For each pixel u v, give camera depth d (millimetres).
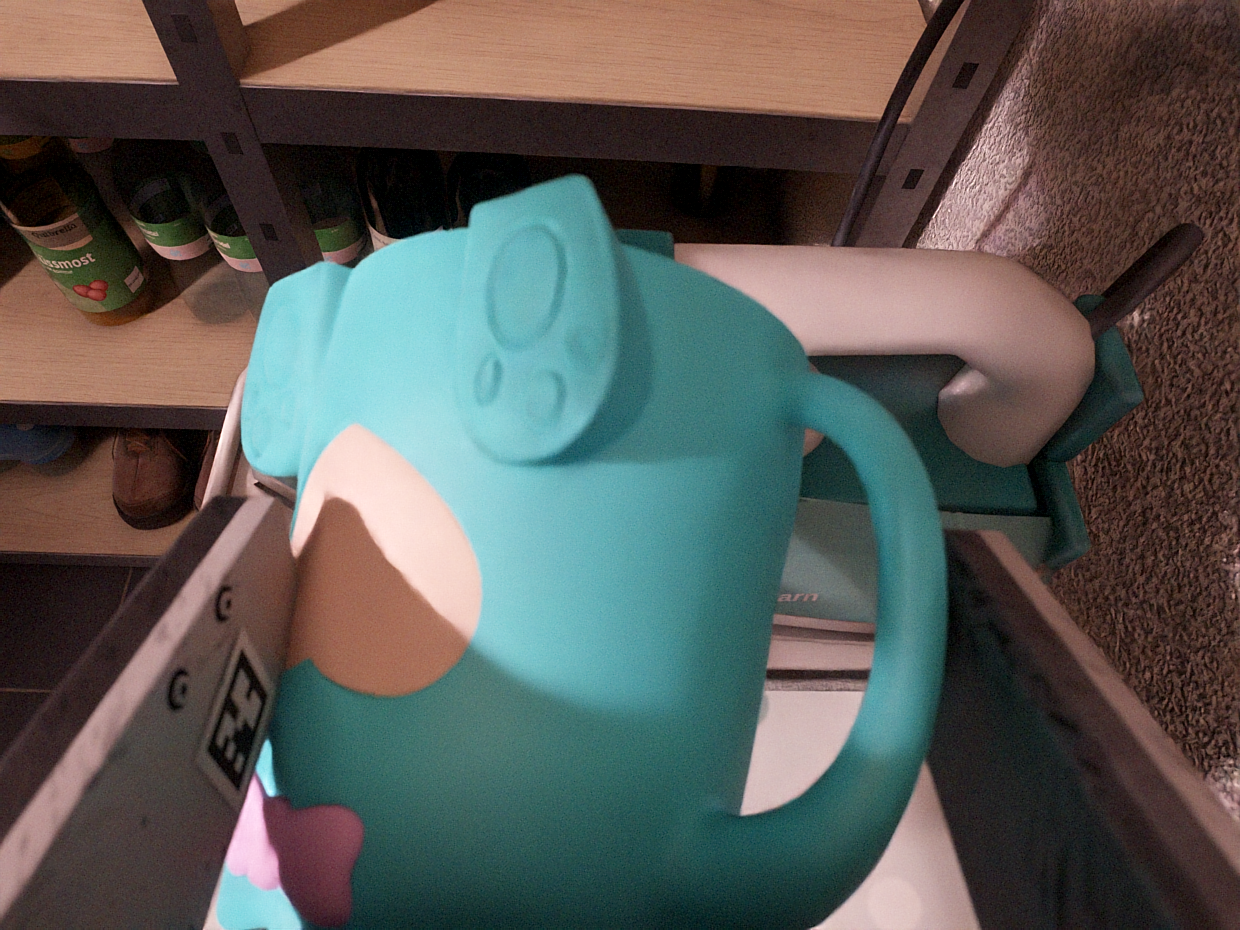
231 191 510
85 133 468
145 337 781
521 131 472
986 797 76
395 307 97
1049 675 70
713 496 93
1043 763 67
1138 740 64
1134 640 338
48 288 802
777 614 280
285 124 466
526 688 82
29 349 765
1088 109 377
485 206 89
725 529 94
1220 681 291
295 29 468
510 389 83
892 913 244
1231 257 291
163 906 64
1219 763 289
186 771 68
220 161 488
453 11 487
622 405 82
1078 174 384
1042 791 67
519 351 83
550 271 81
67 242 680
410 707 82
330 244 691
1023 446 243
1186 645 308
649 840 85
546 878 79
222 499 86
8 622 1120
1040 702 69
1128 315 348
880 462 87
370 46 464
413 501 88
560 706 82
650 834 85
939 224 532
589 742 82
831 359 270
